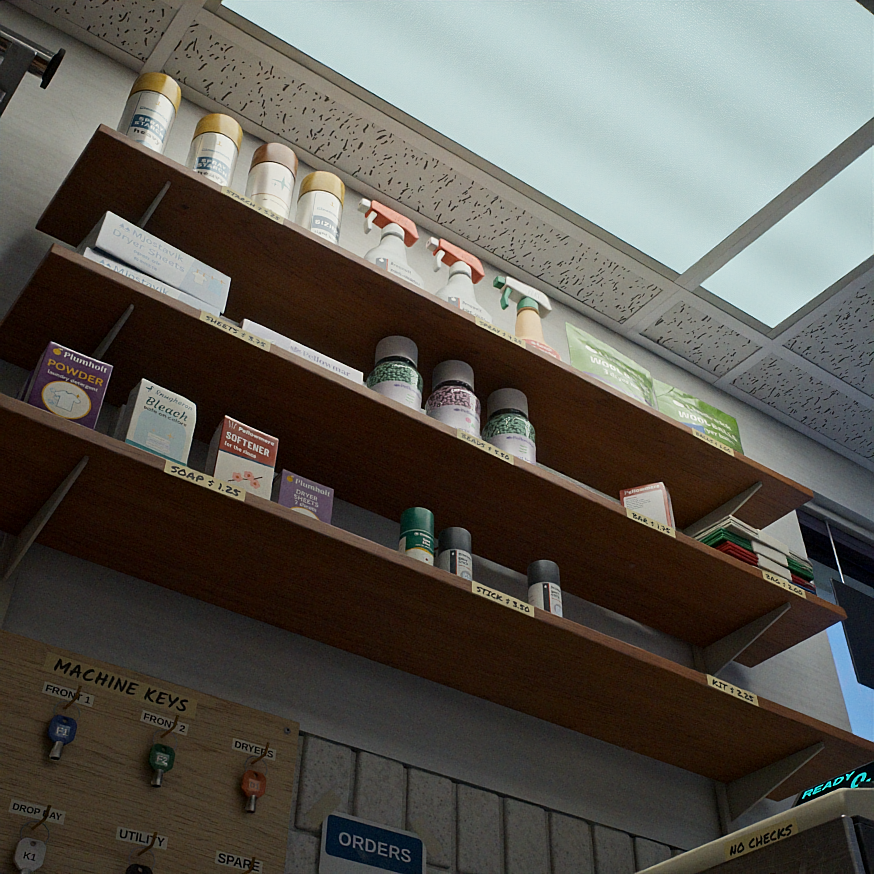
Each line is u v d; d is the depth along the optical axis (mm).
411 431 1426
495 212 2054
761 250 2114
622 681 1430
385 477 1493
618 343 2244
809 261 2133
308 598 1299
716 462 1828
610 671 1413
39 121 1644
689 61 1831
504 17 1778
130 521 1195
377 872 1247
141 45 1818
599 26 1788
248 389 1372
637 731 1528
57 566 1242
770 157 1964
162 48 1816
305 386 1368
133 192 1448
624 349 2244
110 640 1227
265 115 1911
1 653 1131
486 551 1612
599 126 1921
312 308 1591
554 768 1491
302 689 1334
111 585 1267
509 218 2064
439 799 1359
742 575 1650
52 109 1675
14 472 1137
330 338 1634
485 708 1483
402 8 1769
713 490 1881
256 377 1357
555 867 1401
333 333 1626
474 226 2078
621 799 1529
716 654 1770
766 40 1803
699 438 1788
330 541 1218
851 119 1907
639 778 1572
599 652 1380
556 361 1676
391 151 1961
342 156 1969
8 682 1118
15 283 1441
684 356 2319
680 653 1786
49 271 1239
